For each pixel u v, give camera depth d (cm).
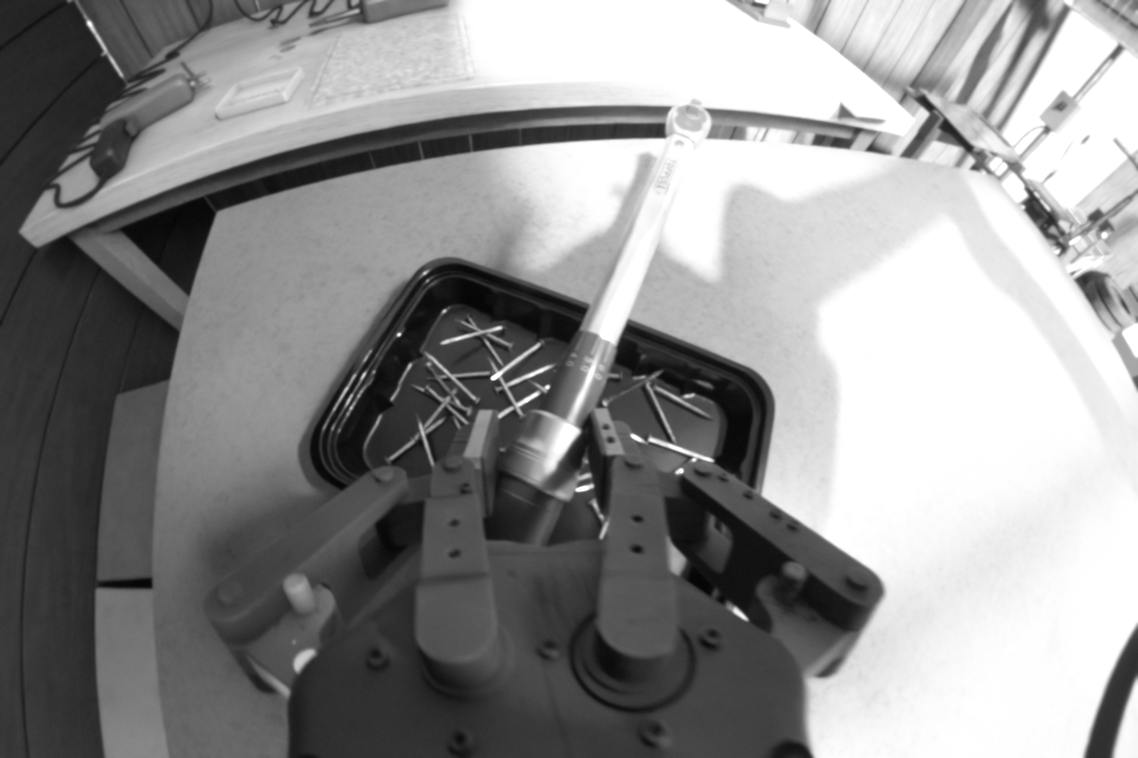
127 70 50.2
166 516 19.3
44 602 29.4
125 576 38.7
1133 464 25.1
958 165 137.6
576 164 35.3
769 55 48.9
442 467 10.4
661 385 25.7
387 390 23.6
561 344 26.6
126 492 44.1
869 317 30.1
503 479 13.1
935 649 18.2
